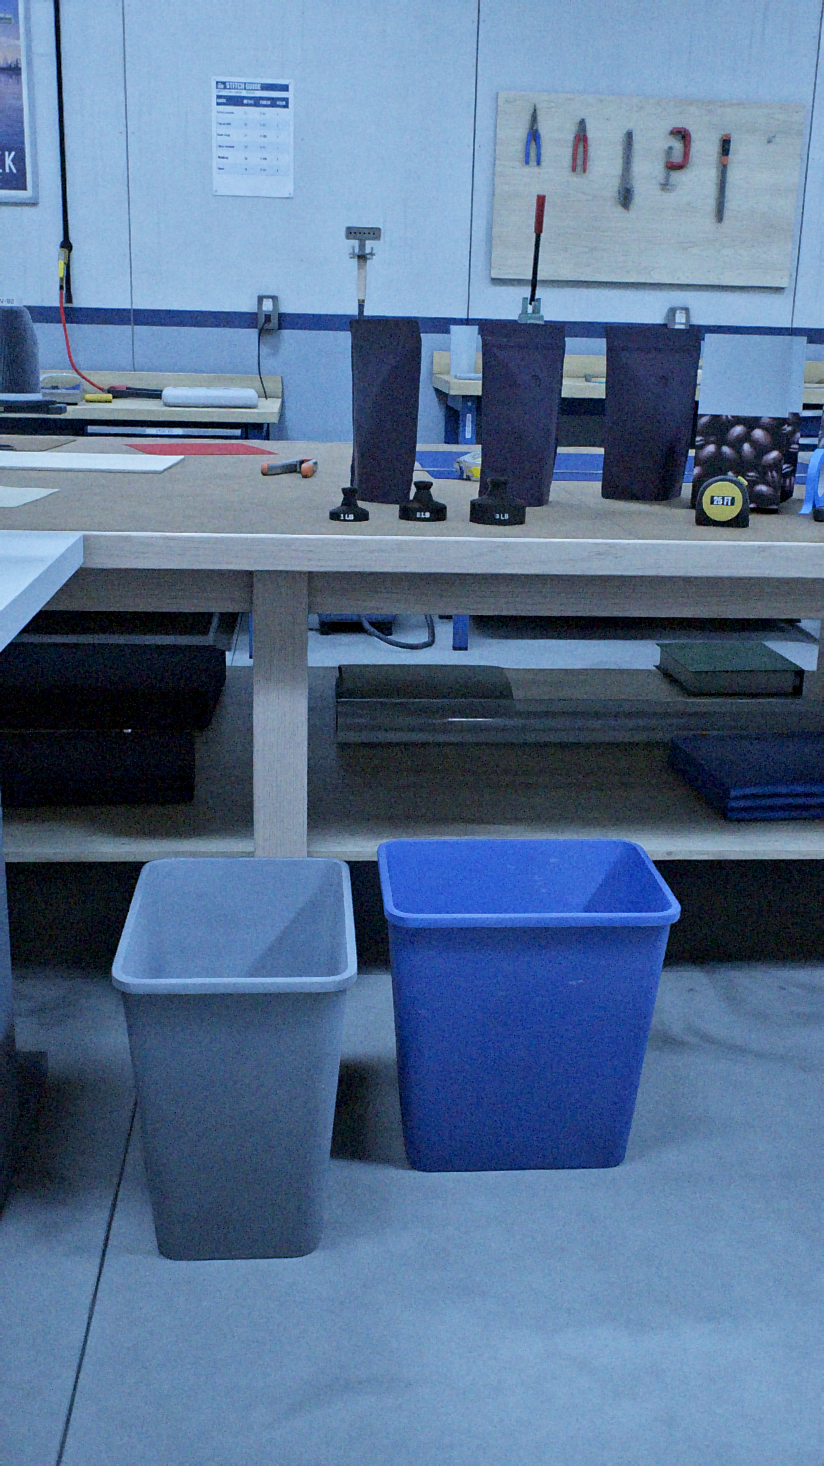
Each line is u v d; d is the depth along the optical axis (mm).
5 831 2247
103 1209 1739
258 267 4983
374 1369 1485
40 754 2417
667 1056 2144
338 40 4796
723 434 2245
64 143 4790
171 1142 1586
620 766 2671
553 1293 1610
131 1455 1364
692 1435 1408
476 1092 1793
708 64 4909
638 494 2387
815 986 2389
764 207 5037
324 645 4819
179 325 5018
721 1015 2278
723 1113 1991
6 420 4982
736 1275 1649
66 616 5169
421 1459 1369
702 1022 2253
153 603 2012
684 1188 1814
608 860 1965
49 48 4735
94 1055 2101
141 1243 1677
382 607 2040
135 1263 1641
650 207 5007
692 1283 1633
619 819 2381
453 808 2412
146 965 1726
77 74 4764
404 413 2199
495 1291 1610
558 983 1744
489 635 5047
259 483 2483
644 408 2346
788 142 4981
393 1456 1371
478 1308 1582
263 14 4756
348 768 2614
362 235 4530
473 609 2051
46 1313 1555
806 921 2653
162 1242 1645
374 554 1904
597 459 3120
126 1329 1533
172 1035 1537
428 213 4976
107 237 4917
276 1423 1408
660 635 5127
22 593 1464
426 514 2051
